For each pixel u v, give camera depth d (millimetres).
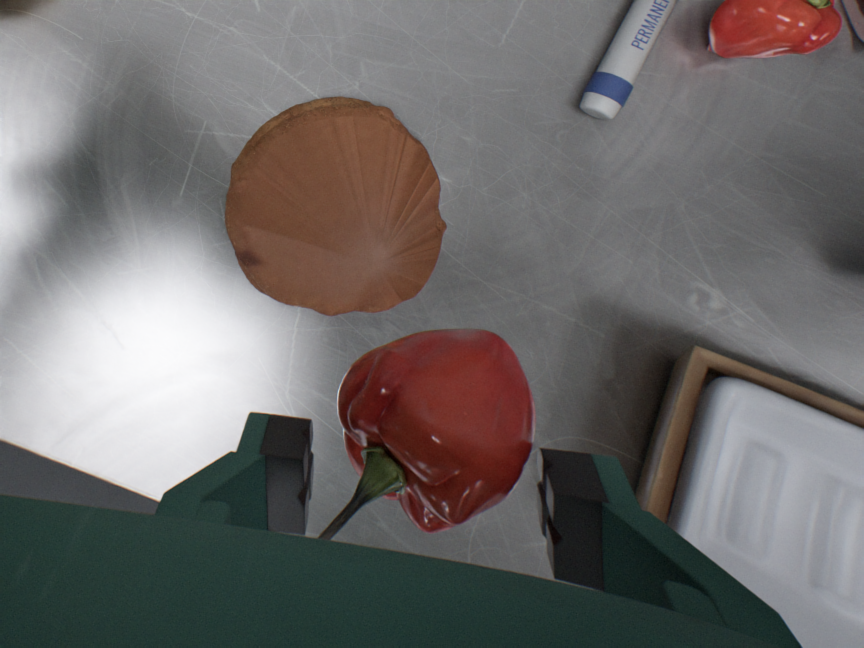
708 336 370
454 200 386
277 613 119
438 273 382
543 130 386
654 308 373
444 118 391
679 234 376
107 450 386
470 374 167
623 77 369
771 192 375
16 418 391
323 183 356
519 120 388
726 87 382
